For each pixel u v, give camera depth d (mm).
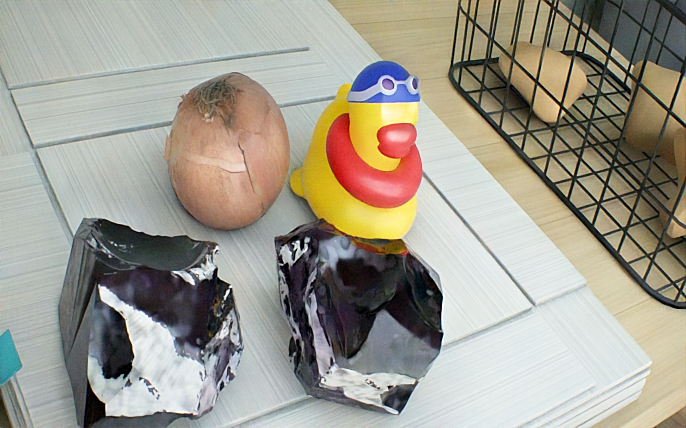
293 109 660
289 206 574
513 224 628
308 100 677
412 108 540
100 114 592
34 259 478
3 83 594
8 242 481
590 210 736
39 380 420
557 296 584
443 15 941
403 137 534
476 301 555
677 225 695
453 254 584
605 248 700
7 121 565
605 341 565
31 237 489
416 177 556
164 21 706
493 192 651
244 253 530
